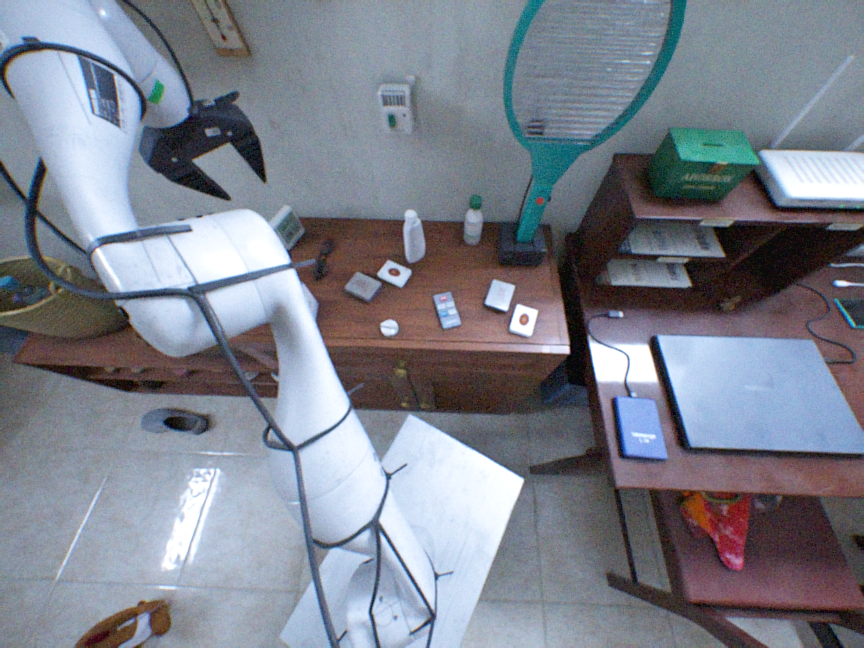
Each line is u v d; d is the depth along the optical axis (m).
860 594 0.703
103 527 1.143
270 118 0.597
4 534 1.132
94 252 0.183
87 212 0.184
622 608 1.044
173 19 0.470
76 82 0.199
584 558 1.106
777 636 1.013
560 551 1.115
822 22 0.447
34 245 0.210
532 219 0.633
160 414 1.270
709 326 0.683
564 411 1.342
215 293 0.205
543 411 1.341
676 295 0.720
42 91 0.190
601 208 0.662
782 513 0.774
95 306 0.913
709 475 0.548
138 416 1.326
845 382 0.626
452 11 0.451
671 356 0.630
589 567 1.094
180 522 1.151
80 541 1.123
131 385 1.318
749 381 0.606
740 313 0.699
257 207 0.800
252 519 1.156
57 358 0.970
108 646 0.860
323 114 0.587
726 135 0.512
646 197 0.549
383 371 0.789
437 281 0.712
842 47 0.471
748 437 0.559
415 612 0.342
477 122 0.590
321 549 1.115
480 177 0.697
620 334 0.674
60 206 0.822
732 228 0.636
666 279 0.738
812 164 0.544
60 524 1.147
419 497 0.680
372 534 0.299
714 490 0.538
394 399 1.095
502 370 0.758
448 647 0.570
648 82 0.419
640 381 0.626
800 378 0.609
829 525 0.763
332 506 0.273
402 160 0.666
